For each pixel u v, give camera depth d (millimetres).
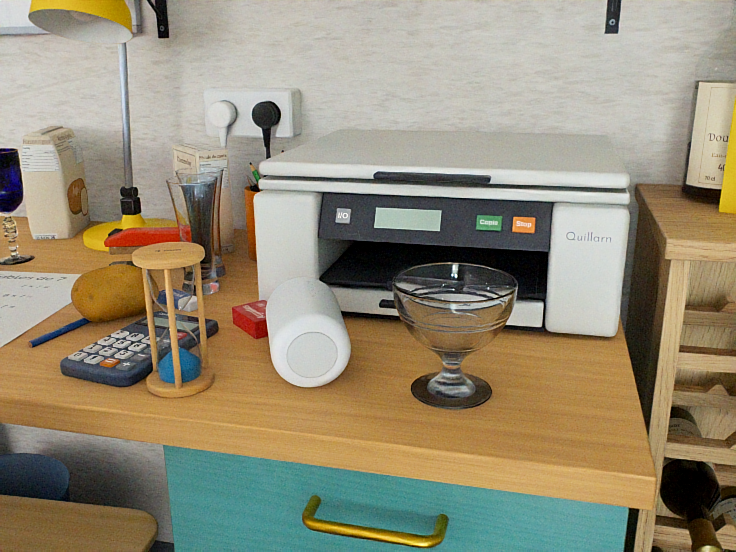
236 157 1163
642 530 845
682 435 912
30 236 1148
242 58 1110
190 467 639
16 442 1473
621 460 525
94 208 1257
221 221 1027
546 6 985
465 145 885
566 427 570
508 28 1005
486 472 534
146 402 615
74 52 1176
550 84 1014
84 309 769
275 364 622
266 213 776
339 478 604
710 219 805
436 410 598
